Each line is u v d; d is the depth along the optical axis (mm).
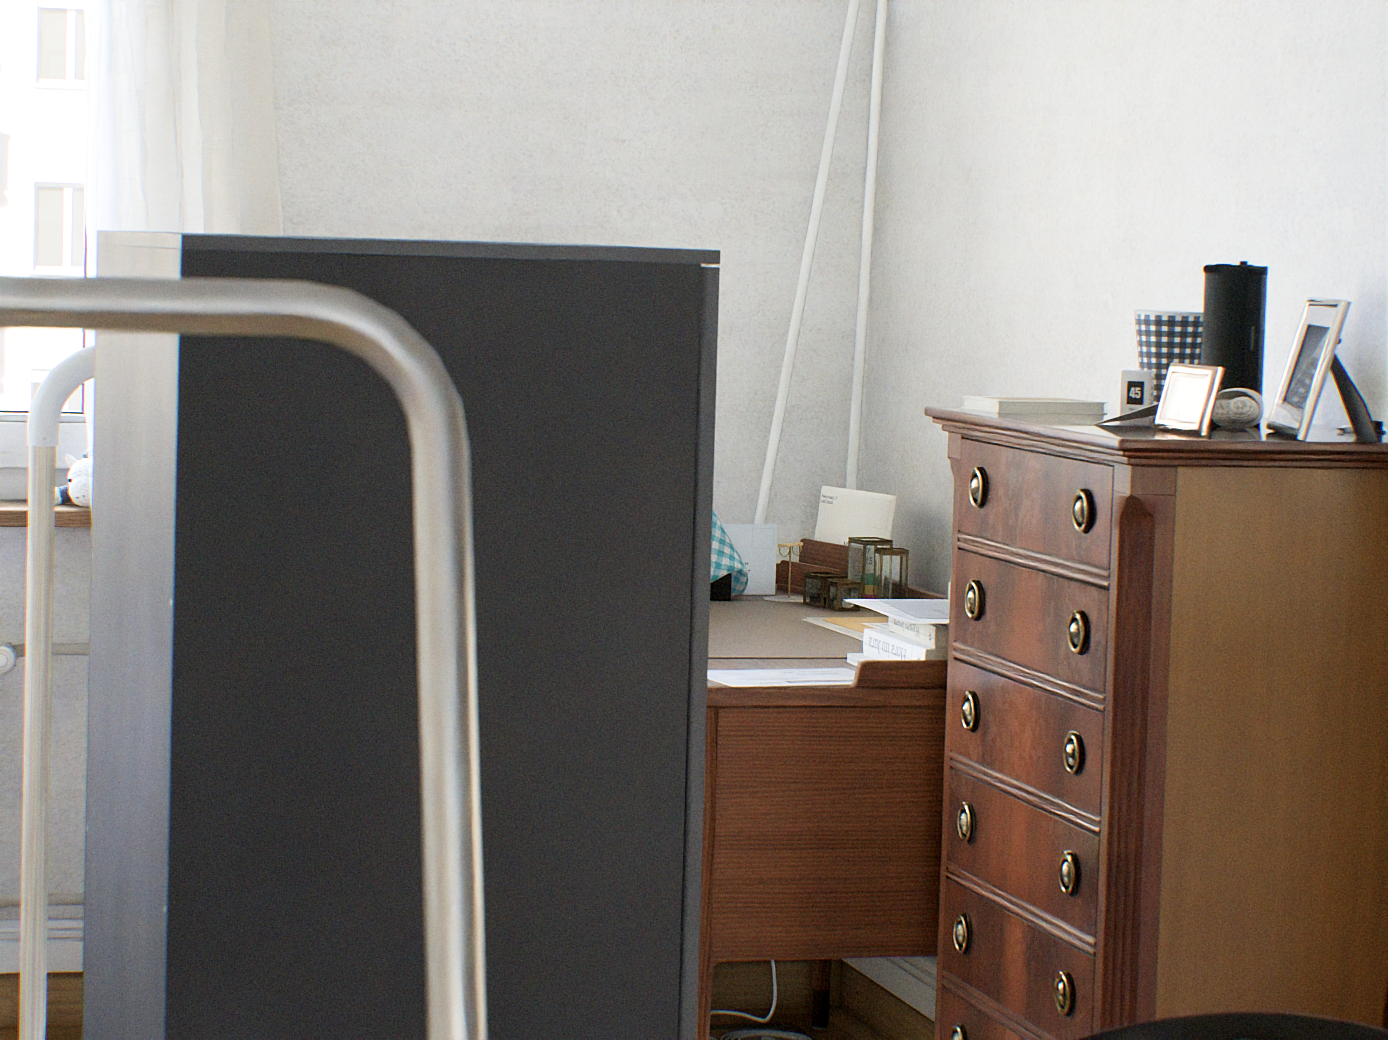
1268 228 4734
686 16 6258
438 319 3508
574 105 6221
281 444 3470
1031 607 4296
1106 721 4061
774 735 4773
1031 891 4285
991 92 5776
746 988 6398
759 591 5984
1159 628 4020
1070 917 4161
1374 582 4081
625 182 6253
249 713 3480
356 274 3480
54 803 6089
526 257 3530
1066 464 4189
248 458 3461
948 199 5973
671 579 3600
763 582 5985
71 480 5916
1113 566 4046
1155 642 4020
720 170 6294
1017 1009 4327
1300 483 4049
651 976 3625
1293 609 4059
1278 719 4064
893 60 6262
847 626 5479
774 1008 6267
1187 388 4140
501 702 3556
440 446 1572
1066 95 5452
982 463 4468
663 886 3622
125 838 3699
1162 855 4041
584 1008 3606
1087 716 4116
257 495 3467
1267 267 4452
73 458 5955
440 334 3509
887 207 6285
